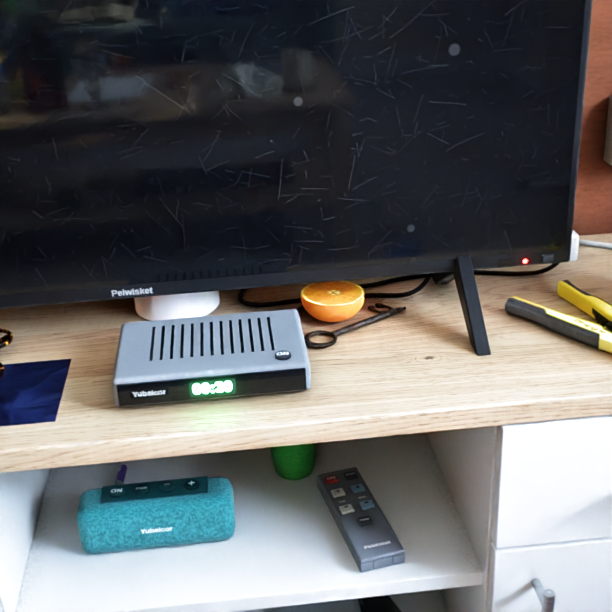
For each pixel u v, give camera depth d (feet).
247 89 2.974
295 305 3.561
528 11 2.962
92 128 2.975
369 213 3.199
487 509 3.138
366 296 3.583
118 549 3.405
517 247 3.313
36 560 3.425
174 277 3.224
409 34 2.954
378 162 3.124
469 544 3.402
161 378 2.870
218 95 2.973
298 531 3.510
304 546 3.431
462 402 2.872
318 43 2.936
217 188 3.104
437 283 3.661
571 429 2.923
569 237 3.320
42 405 2.964
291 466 3.752
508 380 2.981
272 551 3.414
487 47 2.997
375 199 3.179
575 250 3.819
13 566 3.228
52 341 3.373
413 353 3.172
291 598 3.226
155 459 3.983
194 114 2.990
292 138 3.058
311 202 3.160
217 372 2.884
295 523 3.554
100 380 3.096
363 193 3.166
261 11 2.876
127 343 3.075
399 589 3.260
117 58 2.891
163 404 2.939
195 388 2.886
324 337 3.309
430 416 2.846
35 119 2.944
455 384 2.973
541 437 2.924
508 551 3.111
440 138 3.111
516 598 3.204
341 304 3.312
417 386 2.972
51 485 3.845
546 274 3.723
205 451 2.815
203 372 2.882
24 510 3.451
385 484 3.752
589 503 3.058
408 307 3.502
